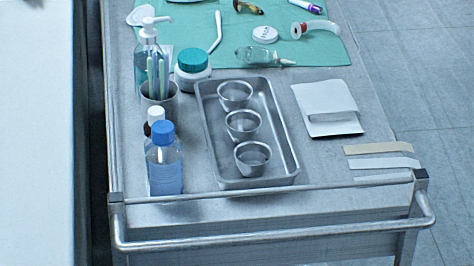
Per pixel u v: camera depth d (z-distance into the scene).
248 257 1.535
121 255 1.453
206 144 1.583
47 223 1.283
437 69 3.355
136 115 1.639
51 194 1.329
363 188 1.508
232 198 1.481
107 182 2.834
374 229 1.394
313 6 1.910
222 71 1.750
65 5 1.726
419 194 1.452
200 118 1.637
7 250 1.241
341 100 1.654
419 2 3.716
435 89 3.259
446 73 3.337
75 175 2.017
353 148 1.584
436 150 3.000
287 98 1.690
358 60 1.792
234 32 1.853
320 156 1.567
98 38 3.445
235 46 1.814
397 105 3.180
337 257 1.567
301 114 1.655
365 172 1.539
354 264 2.601
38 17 1.692
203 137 1.597
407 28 3.563
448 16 3.640
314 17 1.905
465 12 3.668
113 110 1.572
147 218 1.440
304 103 1.645
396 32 3.538
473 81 3.304
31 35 1.645
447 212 2.776
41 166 1.375
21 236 1.262
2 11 1.704
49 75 1.553
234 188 1.476
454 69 3.359
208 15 1.899
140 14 1.888
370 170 1.543
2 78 1.543
